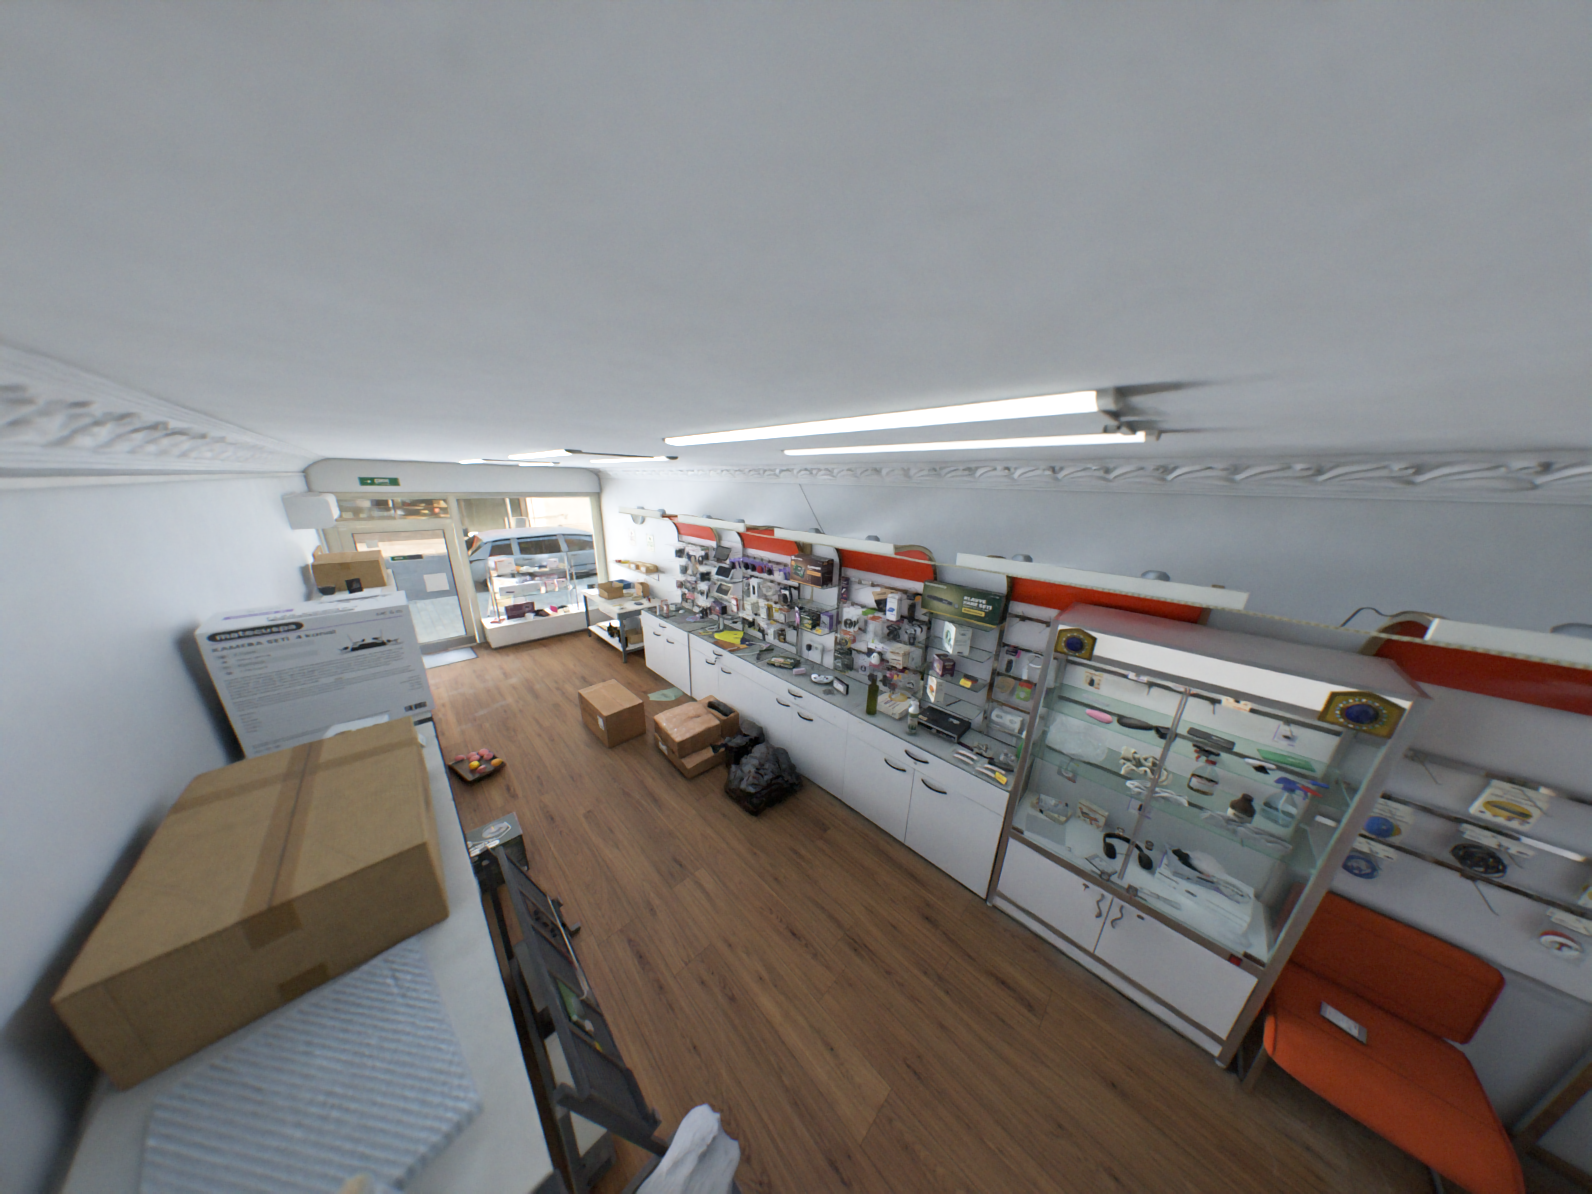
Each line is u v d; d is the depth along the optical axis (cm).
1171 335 34.7
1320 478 143.0
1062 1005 180.0
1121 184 17.7
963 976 189.8
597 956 194.1
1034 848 198.4
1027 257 23.5
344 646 129.3
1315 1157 140.4
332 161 17.5
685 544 447.5
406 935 75.0
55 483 78.5
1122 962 180.2
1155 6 11.2
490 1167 50.7
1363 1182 135.5
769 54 12.7
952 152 16.2
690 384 56.9
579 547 917.3
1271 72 12.9
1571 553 117.7
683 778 311.2
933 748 234.1
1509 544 123.9
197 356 48.8
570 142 16.2
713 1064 159.2
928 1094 152.7
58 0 11.7
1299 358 39.8
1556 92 13.3
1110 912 179.8
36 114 15.5
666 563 505.0
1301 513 150.7
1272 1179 135.7
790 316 32.7
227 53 13.1
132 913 60.5
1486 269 23.6
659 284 27.9
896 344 38.6
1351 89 13.3
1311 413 66.4
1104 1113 149.1
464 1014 65.0
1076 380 49.8
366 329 38.1
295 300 32.0
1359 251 22.2
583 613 597.1
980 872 221.2
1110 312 30.5
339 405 82.6
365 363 50.1
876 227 21.1
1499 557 125.4
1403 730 116.1
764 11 11.5
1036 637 220.7
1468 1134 121.7
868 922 212.2
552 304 31.5
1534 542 121.2
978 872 222.1
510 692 428.3
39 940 56.5
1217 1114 149.6
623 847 251.8
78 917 62.8
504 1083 57.7
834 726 280.0
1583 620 118.3
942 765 225.3
